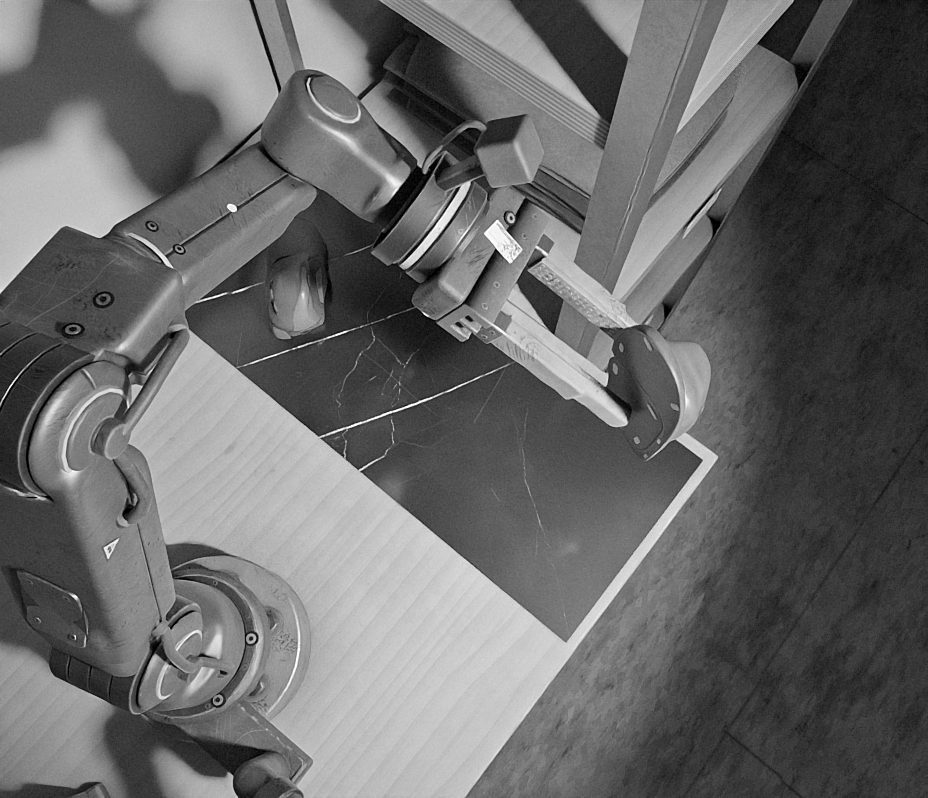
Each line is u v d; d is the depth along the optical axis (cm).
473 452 72.6
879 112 192.3
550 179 85.1
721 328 173.4
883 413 167.2
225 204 37.0
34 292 30.6
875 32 200.3
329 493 71.5
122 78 67.2
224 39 73.7
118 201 75.8
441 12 55.3
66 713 65.4
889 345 172.3
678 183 91.8
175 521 70.6
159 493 71.5
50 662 44.8
